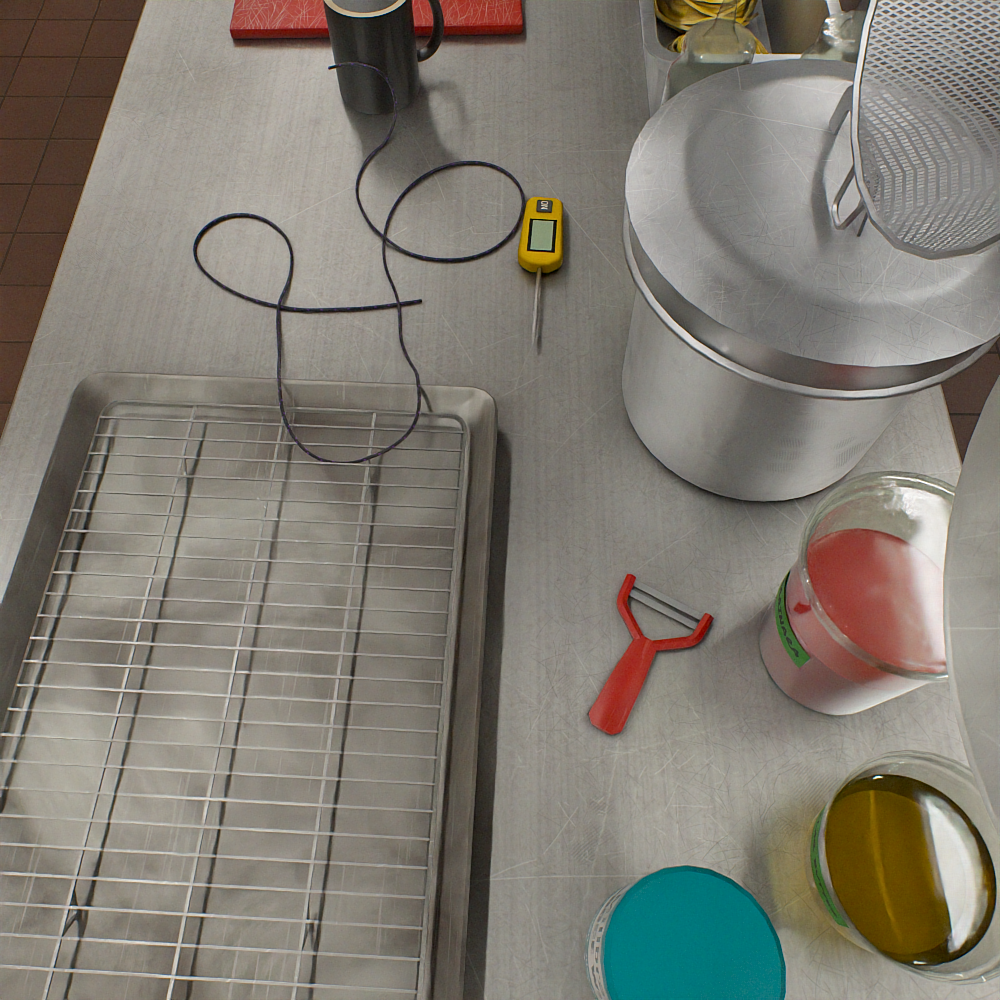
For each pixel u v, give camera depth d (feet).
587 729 1.855
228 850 1.740
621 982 1.293
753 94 1.722
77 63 7.504
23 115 7.200
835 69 1.782
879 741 1.839
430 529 2.068
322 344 2.335
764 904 1.696
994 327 1.494
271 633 1.951
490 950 1.662
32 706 1.877
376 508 2.095
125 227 2.537
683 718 1.865
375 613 1.971
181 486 2.127
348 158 2.664
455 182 2.614
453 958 1.593
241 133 2.719
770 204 1.576
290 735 1.845
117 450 2.176
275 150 2.683
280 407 2.127
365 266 2.462
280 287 2.428
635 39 2.920
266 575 2.016
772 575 2.017
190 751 1.831
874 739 1.841
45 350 2.331
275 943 1.663
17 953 1.657
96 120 7.167
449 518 2.082
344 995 1.622
